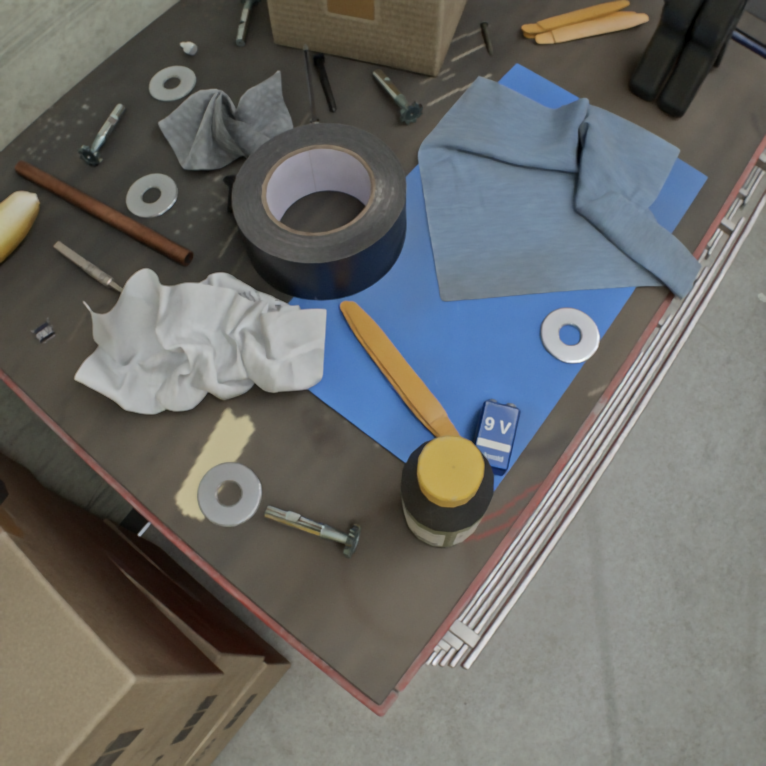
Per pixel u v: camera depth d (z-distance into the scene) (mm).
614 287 523
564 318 512
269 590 451
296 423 491
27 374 506
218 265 536
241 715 1159
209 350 468
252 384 495
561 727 1269
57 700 464
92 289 530
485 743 1262
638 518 1410
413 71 603
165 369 486
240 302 468
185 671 611
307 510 470
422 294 523
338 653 437
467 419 489
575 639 1328
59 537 661
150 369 481
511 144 569
